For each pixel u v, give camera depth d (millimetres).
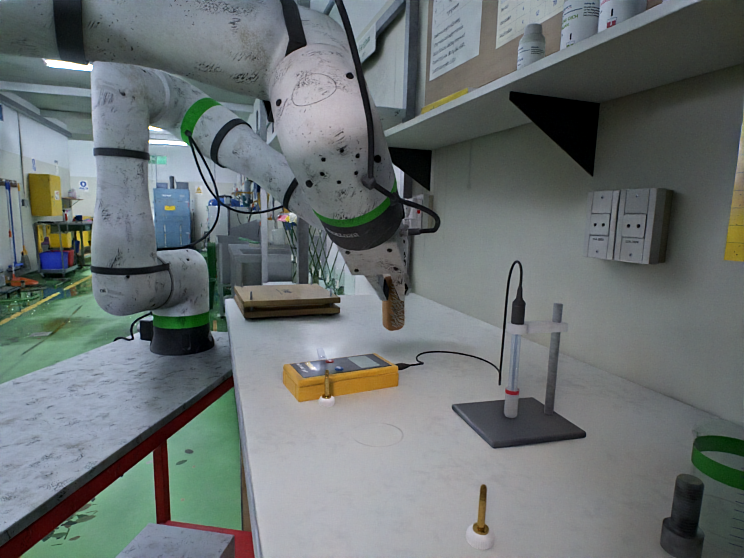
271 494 455
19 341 3885
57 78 6587
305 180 459
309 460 520
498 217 1185
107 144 899
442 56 1412
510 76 745
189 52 446
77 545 1547
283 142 434
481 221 1261
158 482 1431
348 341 1016
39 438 700
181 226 12766
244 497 1477
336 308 1274
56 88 6998
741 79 631
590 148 865
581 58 624
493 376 814
